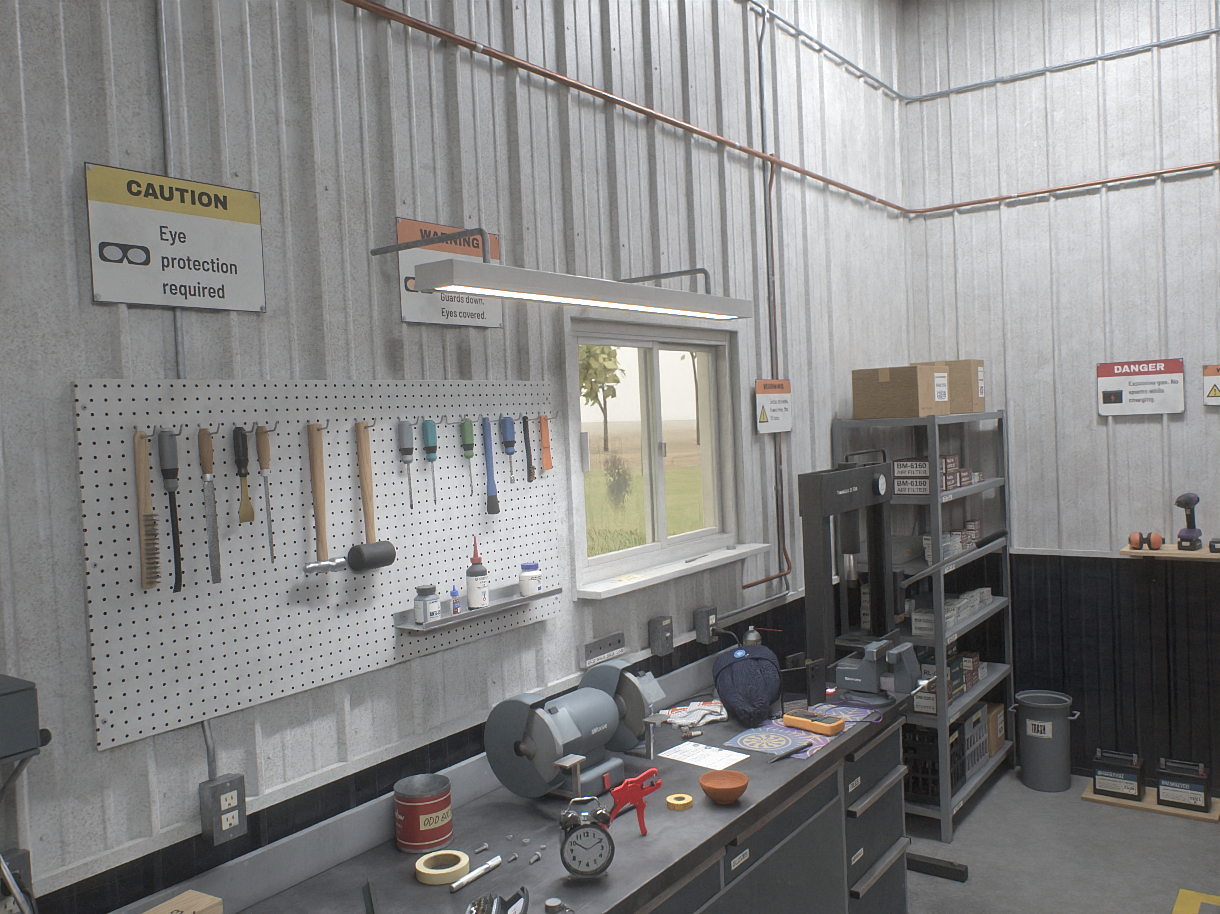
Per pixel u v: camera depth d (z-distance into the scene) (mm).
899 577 4044
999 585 5083
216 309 1999
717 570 3606
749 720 3032
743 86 3830
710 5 3638
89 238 1798
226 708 1982
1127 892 3725
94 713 1782
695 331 3538
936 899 3739
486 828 2353
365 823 2256
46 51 1764
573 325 2977
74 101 1802
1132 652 4742
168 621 1888
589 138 3038
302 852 2120
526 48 2808
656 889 2072
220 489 1980
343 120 2288
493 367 2678
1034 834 4257
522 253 2757
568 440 2904
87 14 1823
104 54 1828
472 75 2629
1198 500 4439
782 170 4087
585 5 3033
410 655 2373
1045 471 4925
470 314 2581
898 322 5125
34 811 1727
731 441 3732
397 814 2254
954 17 5063
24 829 1696
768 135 3991
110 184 1830
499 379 2696
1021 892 3762
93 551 1777
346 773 2238
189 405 1929
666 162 3378
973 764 4618
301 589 2129
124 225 1850
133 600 1834
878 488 3819
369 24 2354
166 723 1881
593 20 3064
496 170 2697
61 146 1780
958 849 4147
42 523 1743
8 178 1710
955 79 5074
